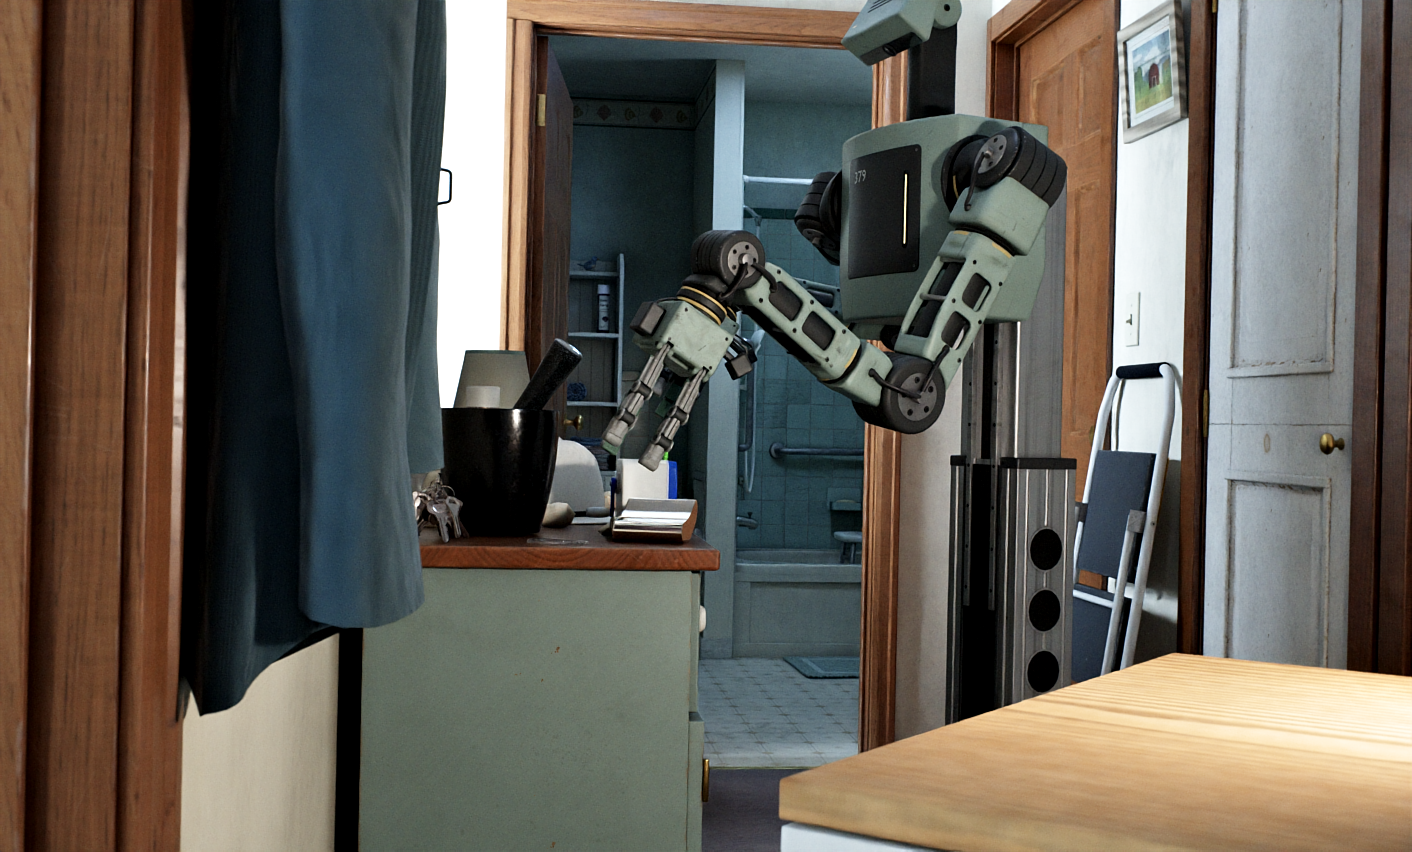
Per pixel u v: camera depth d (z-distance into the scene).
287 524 0.878
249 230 0.866
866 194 2.275
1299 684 1.142
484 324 4.320
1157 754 0.877
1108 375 3.504
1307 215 2.656
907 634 4.460
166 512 0.837
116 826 0.798
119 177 0.793
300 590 0.882
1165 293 3.225
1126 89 3.400
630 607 1.780
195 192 0.956
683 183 7.295
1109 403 3.454
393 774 1.750
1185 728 0.958
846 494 7.371
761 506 7.335
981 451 2.352
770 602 6.592
